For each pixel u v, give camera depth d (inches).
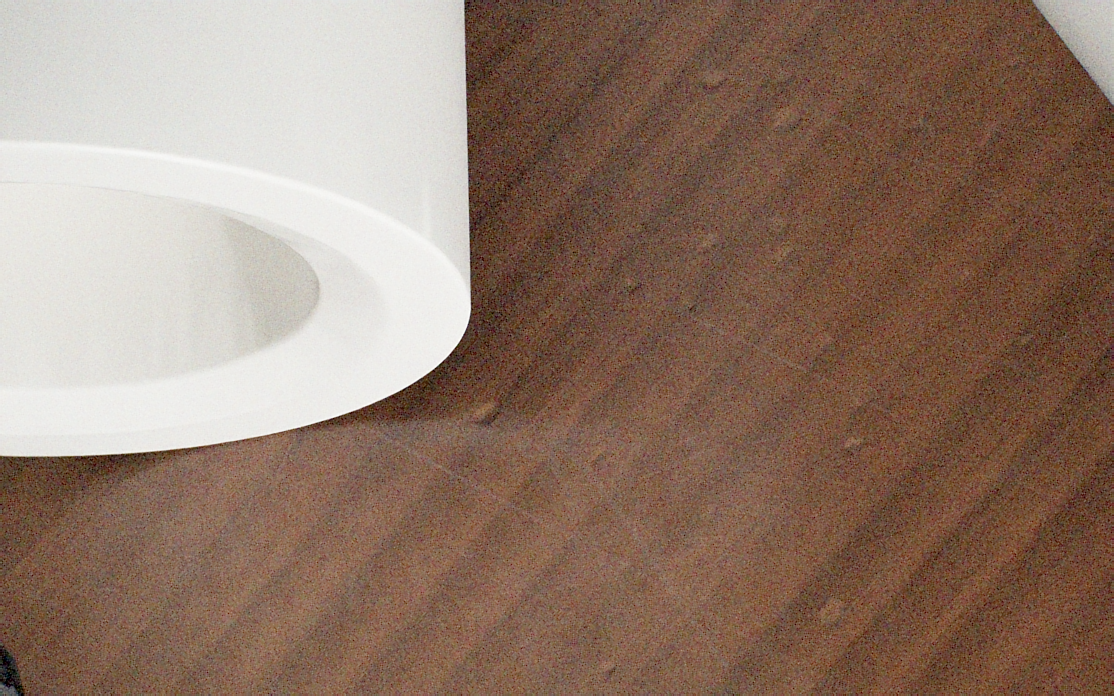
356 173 10.28
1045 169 11.35
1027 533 10.99
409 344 11.48
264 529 12.32
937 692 10.96
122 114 9.81
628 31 12.26
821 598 11.24
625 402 11.80
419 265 10.75
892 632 11.09
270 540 12.29
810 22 11.93
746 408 11.58
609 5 12.34
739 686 11.28
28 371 12.15
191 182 10.01
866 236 11.58
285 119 10.10
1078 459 10.98
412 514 12.06
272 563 12.26
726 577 11.43
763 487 11.46
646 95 12.15
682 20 12.18
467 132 12.45
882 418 11.34
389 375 11.80
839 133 11.75
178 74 9.93
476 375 12.11
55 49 9.82
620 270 11.98
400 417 12.20
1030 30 11.53
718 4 12.13
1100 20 7.46
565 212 12.15
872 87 11.74
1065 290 11.19
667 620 11.48
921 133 11.60
